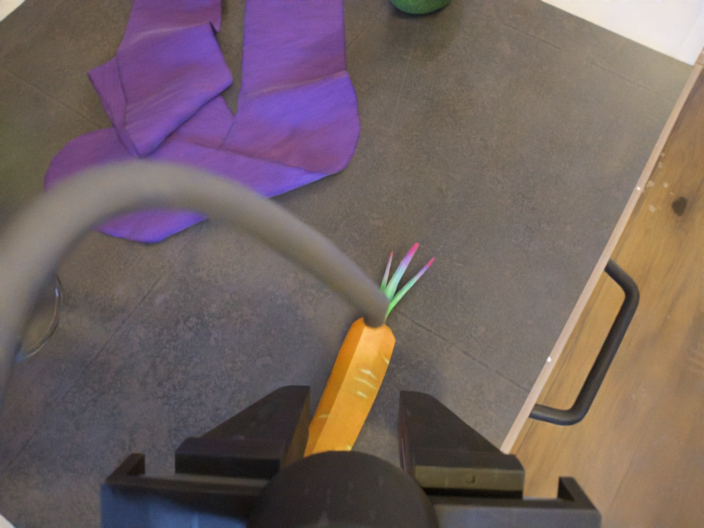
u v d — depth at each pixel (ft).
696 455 3.153
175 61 1.346
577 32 1.361
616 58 1.323
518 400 1.020
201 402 1.050
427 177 1.218
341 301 1.114
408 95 1.310
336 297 1.118
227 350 1.087
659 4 1.396
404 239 1.162
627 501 3.077
